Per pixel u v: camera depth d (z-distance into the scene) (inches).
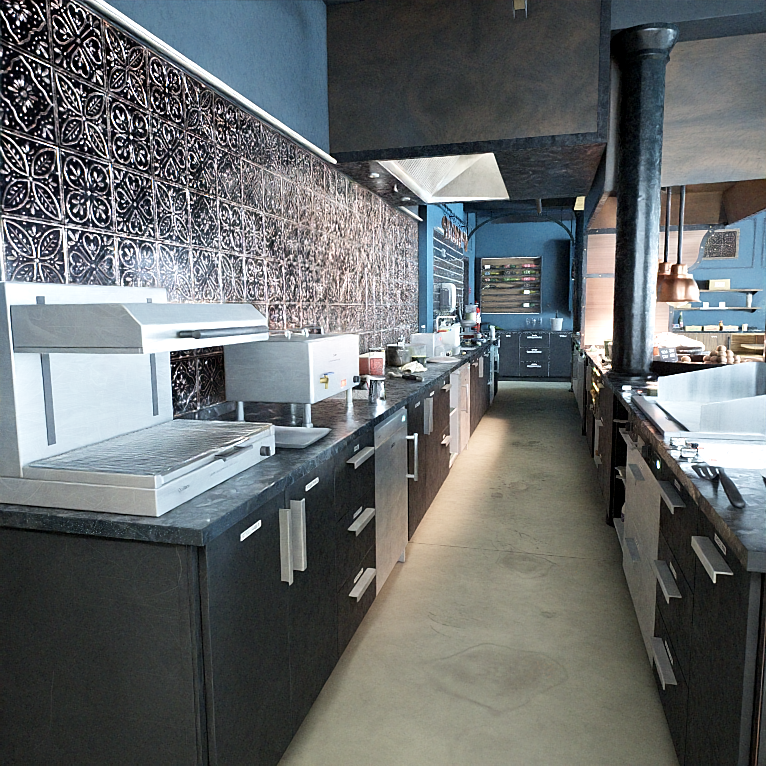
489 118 135.39
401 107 140.09
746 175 135.63
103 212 72.88
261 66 111.01
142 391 69.56
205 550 49.96
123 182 76.15
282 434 83.25
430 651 92.96
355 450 88.57
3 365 52.84
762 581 43.44
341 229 156.04
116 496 51.42
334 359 94.79
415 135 140.03
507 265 427.86
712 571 48.09
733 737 46.31
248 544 57.05
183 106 88.02
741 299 395.92
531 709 79.35
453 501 164.49
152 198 81.83
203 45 92.49
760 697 43.48
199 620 50.80
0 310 52.21
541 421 277.05
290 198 125.12
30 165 62.48
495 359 321.42
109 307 49.47
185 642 50.44
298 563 66.89
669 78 137.24
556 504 161.10
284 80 120.64
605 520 148.01
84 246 69.99
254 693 58.93
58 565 53.15
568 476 187.39
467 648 93.66
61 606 53.62
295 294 128.29
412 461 127.04
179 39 86.54
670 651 69.41
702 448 71.00
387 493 107.65
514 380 426.13
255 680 59.08
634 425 101.03
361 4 139.61
